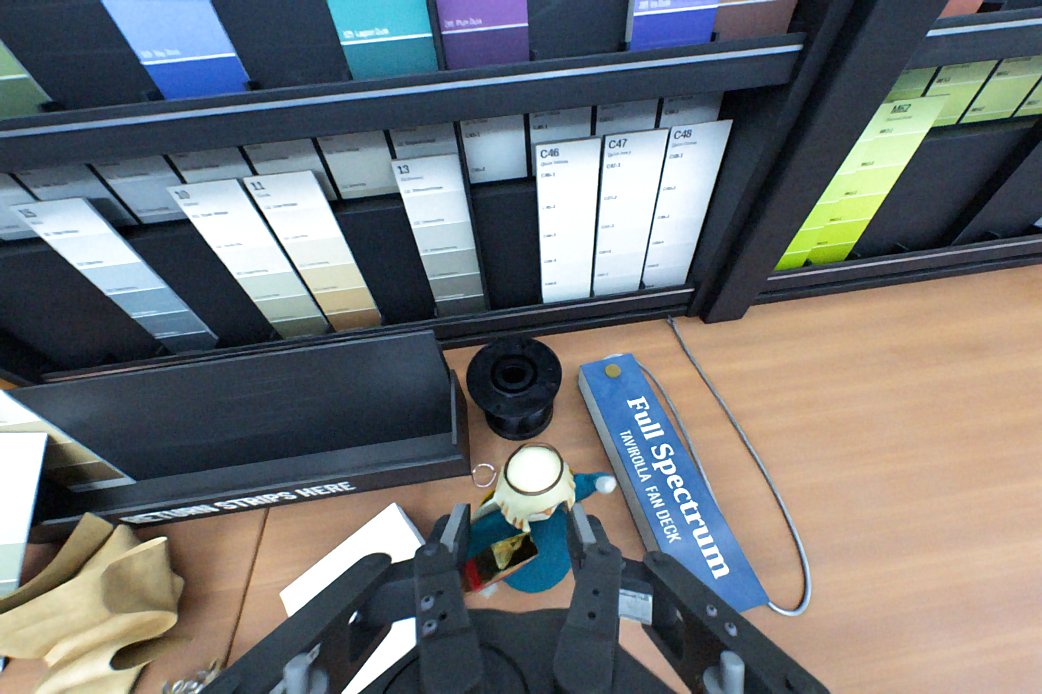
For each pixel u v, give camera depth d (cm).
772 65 22.2
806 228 35.7
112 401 25.9
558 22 20.8
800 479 29.4
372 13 18.9
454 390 29.2
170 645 22.9
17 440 26.1
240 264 30.8
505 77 20.8
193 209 27.3
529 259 34.7
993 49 23.3
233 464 31.9
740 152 28.3
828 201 33.8
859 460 30.1
